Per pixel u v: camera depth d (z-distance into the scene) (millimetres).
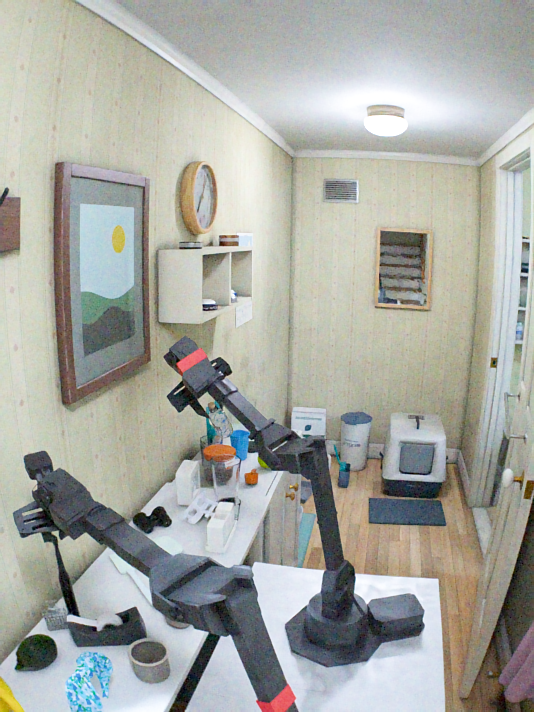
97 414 1213
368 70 1577
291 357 3717
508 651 1613
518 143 2042
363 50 1378
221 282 1766
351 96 1940
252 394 2753
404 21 1115
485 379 2847
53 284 995
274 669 544
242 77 1709
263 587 1156
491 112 1927
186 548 1258
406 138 2738
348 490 3267
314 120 2432
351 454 3516
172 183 1538
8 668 748
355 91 1859
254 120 2323
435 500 3083
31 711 656
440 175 3220
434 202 3272
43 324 973
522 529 1317
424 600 1092
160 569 580
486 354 2940
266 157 2682
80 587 1050
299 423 3663
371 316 3538
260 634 541
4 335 851
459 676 1636
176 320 1518
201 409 1121
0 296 829
